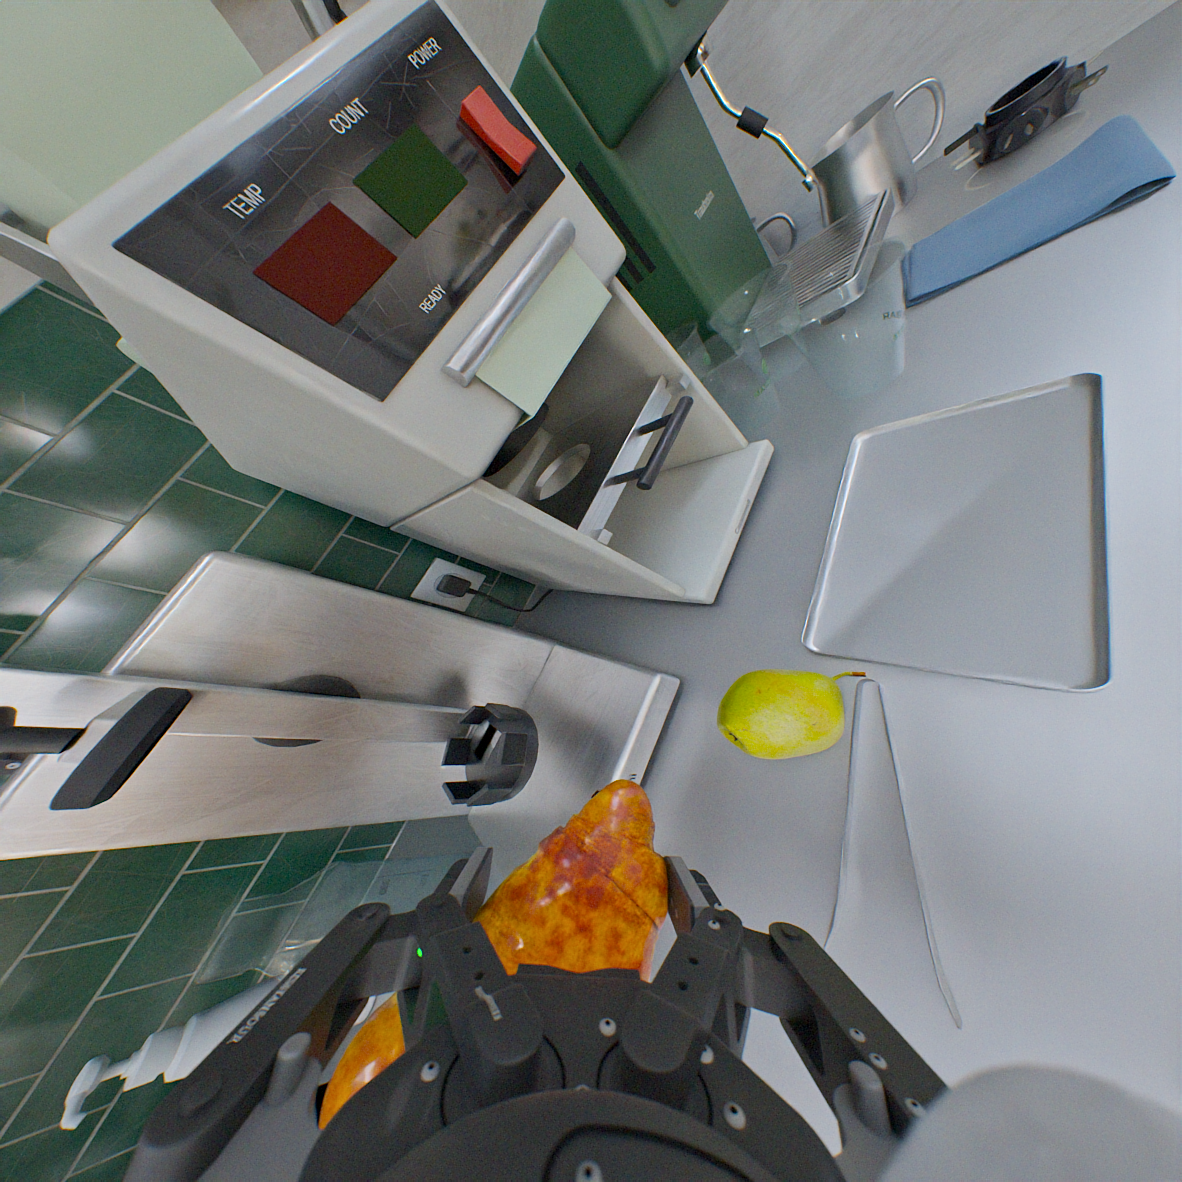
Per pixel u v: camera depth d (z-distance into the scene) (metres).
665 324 0.491
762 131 0.374
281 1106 0.061
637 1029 0.066
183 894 0.380
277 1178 0.053
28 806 0.198
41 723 0.183
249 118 0.121
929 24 0.384
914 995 0.159
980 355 0.290
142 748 0.154
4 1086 0.319
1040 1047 0.135
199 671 0.235
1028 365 0.261
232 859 0.403
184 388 0.172
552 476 0.467
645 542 0.417
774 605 0.300
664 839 0.264
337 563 0.441
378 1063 0.093
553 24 0.275
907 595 0.236
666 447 0.258
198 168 0.115
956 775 0.183
